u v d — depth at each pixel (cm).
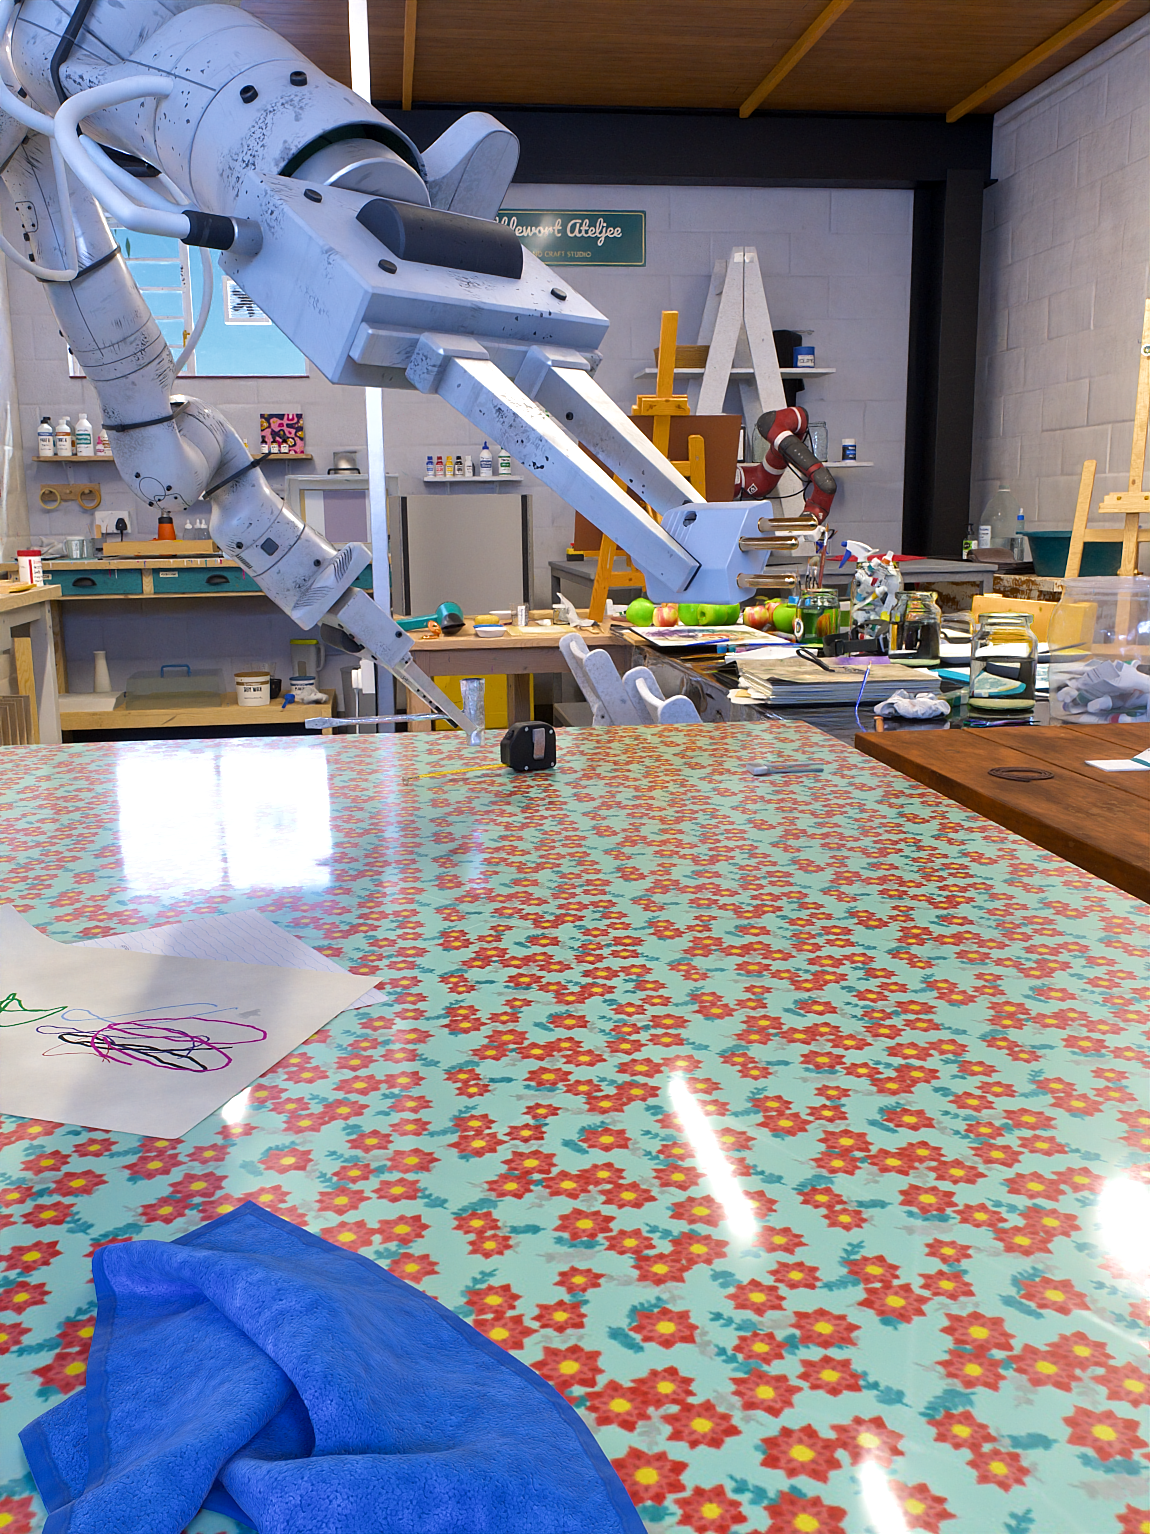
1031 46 537.4
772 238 646.5
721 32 516.4
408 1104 62.7
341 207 44.4
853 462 631.3
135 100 50.6
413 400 639.5
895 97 602.0
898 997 75.5
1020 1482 37.9
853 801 125.6
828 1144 58.2
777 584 38.1
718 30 514.2
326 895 97.3
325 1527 33.9
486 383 41.7
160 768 147.1
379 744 160.3
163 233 41.0
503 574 448.1
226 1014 74.0
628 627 371.5
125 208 39.9
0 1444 40.1
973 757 157.7
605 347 646.4
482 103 600.2
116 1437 39.1
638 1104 62.4
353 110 46.6
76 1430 39.7
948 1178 55.1
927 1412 40.9
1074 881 98.0
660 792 130.8
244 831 117.3
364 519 613.6
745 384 647.1
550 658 378.7
